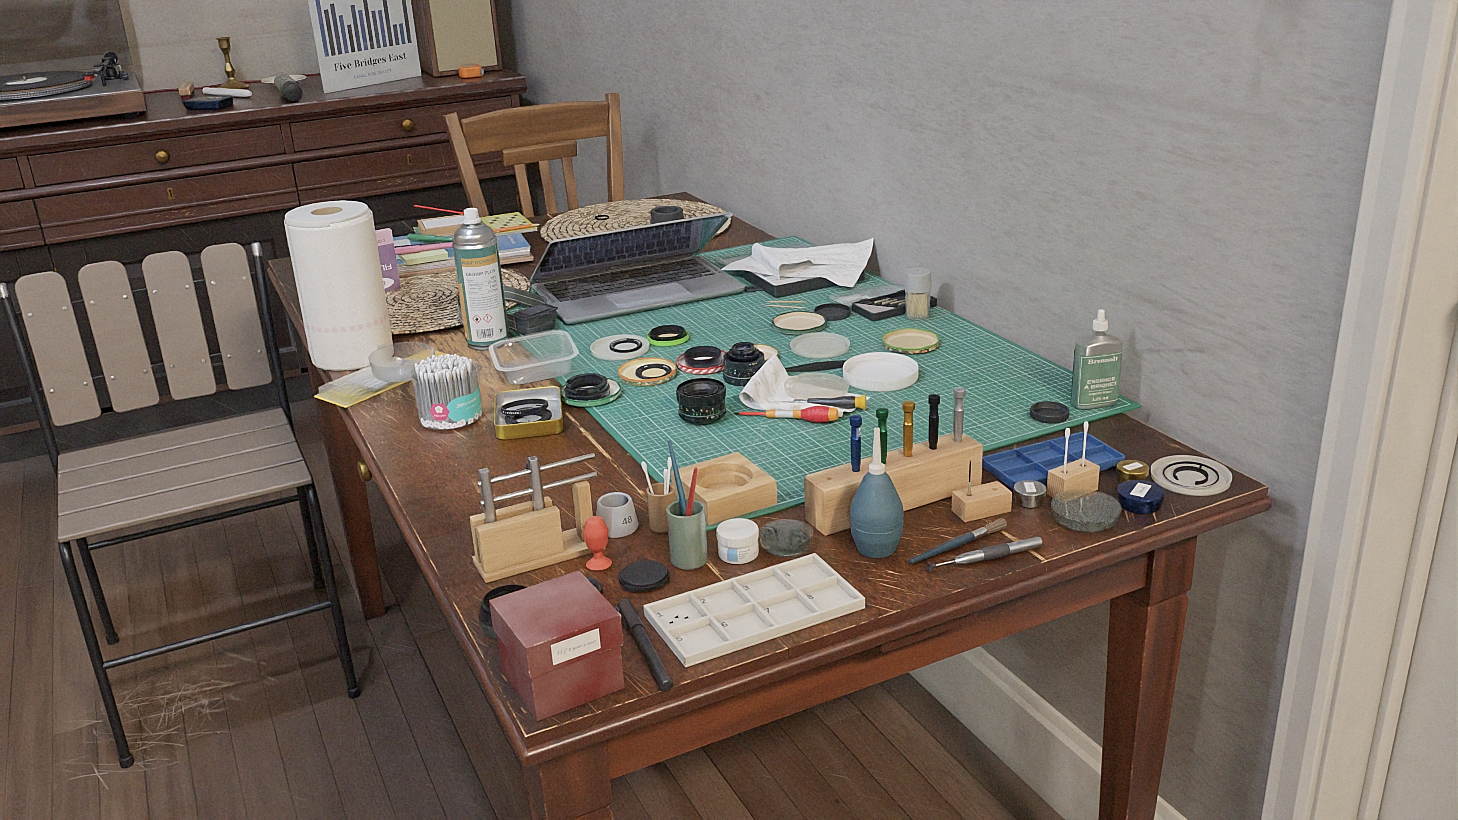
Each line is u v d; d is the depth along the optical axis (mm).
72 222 3168
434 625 2559
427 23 3508
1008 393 1660
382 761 2179
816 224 2325
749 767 2126
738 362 1713
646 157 3015
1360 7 1232
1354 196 1284
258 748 2225
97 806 2105
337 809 2074
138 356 2350
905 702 2268
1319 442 1392
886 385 1678
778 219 2460
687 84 2709
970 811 2008
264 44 3662
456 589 1278
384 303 1855
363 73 3474
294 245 1777
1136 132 1541
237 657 2484
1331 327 1345
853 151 2151
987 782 2068
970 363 1759
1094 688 1865
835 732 2200
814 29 2179
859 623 1193
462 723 2266
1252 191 1400
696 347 1817
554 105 2633
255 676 2423
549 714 1082
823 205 2286
